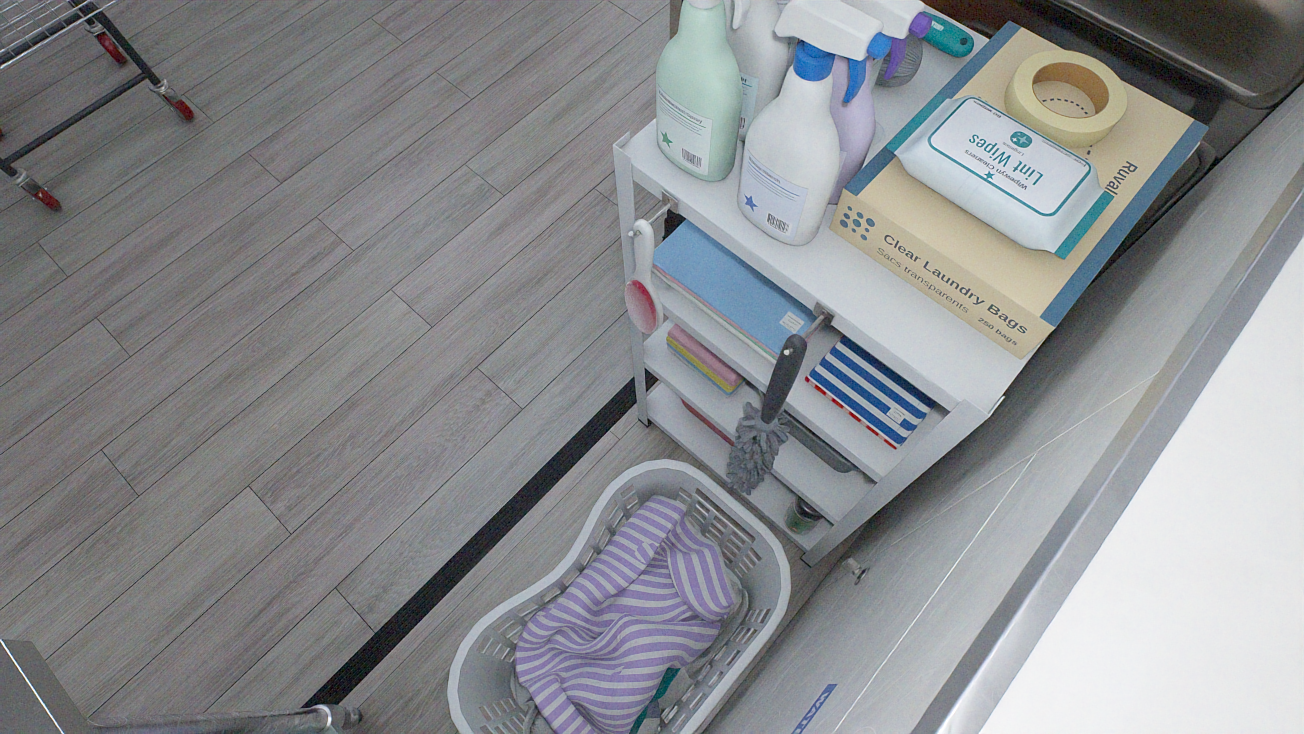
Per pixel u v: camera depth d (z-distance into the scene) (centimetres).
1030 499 48.4
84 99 228.4
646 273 87.7
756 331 98.6
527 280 198.7
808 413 98.3
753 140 68.5
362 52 235.4
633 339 126.4
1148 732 30.4
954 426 73.4
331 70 232.2
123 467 177.9
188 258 203.1
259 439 180.5
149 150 219.5
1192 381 36.8
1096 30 85.9
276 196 211.7
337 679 143.3
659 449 162.3
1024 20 91.1
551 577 128.9
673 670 132.5
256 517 172.3
